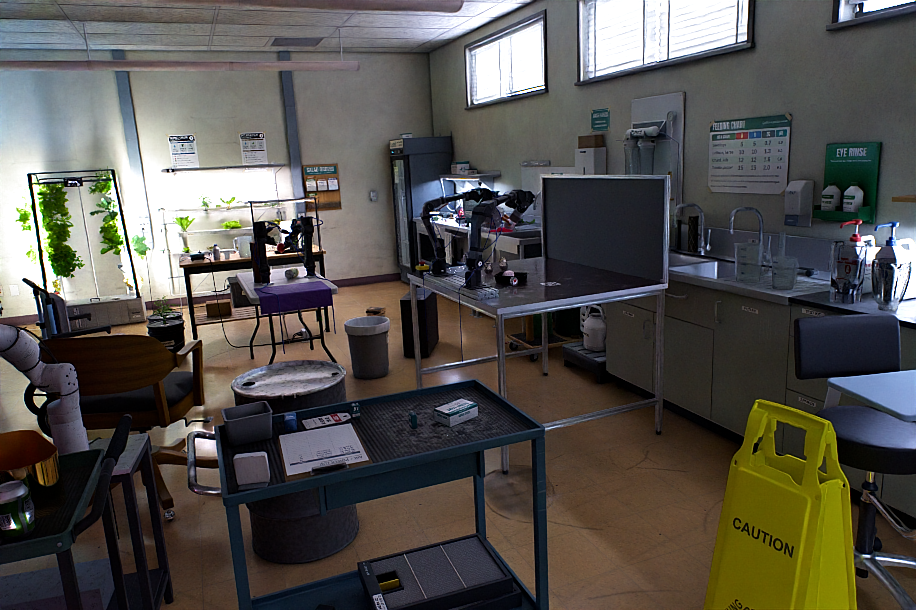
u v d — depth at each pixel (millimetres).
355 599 2197
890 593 2224
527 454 3642
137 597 2352
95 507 1509
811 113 3584
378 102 8585
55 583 2289
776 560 1630
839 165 3453
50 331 4326
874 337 2419
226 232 7843
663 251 3586
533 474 1941
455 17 6613
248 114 8038
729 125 4114
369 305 7621
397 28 7014
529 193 3723
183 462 3454
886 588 2244
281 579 2656
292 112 8177
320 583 2264
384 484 1775
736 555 1725
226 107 7935
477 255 3506
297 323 6935
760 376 3306
